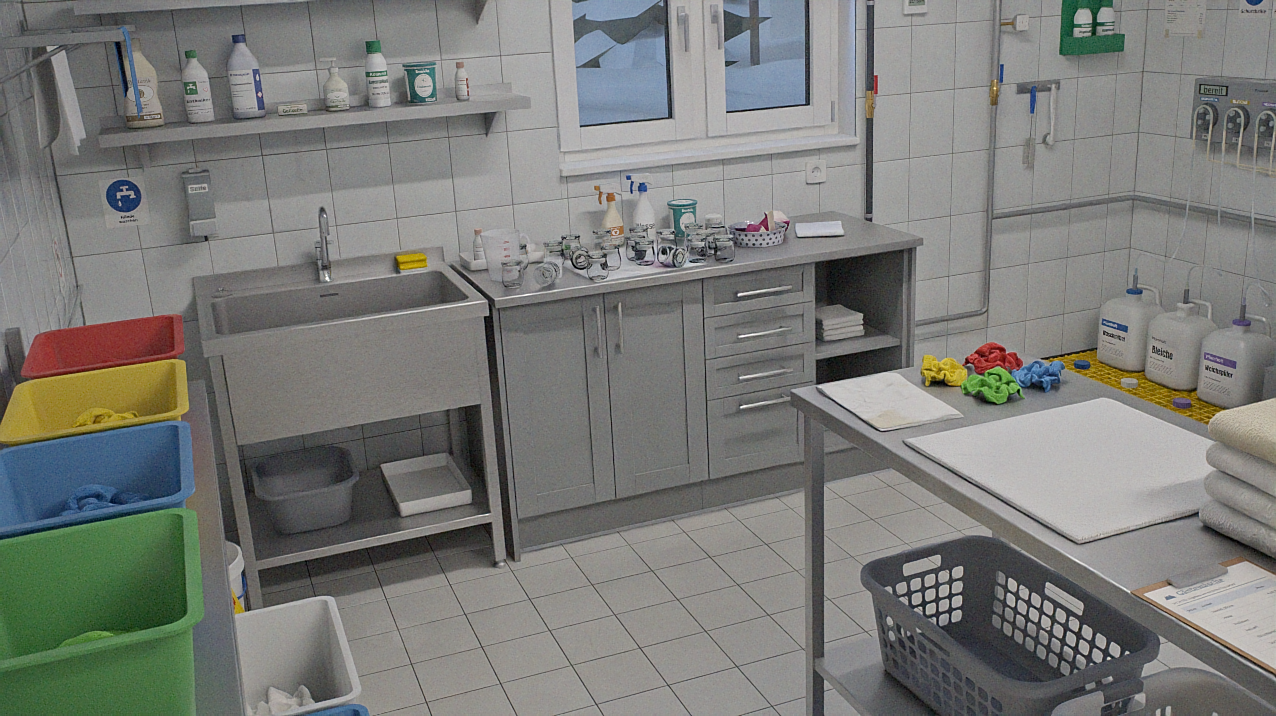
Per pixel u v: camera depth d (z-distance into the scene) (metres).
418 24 3.803
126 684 1.134
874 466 4.323
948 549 2.837
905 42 4.465
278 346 3.316
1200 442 2.221
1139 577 1.769
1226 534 1.869
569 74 4.140
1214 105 4.484
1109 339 4.875
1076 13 4.666
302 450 4.039
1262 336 4.316
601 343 3.720
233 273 3.785
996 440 2.287
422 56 3.834
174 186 3.666
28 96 3.178
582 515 3.935
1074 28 4.679
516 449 3.711
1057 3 4.666
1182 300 4.905
